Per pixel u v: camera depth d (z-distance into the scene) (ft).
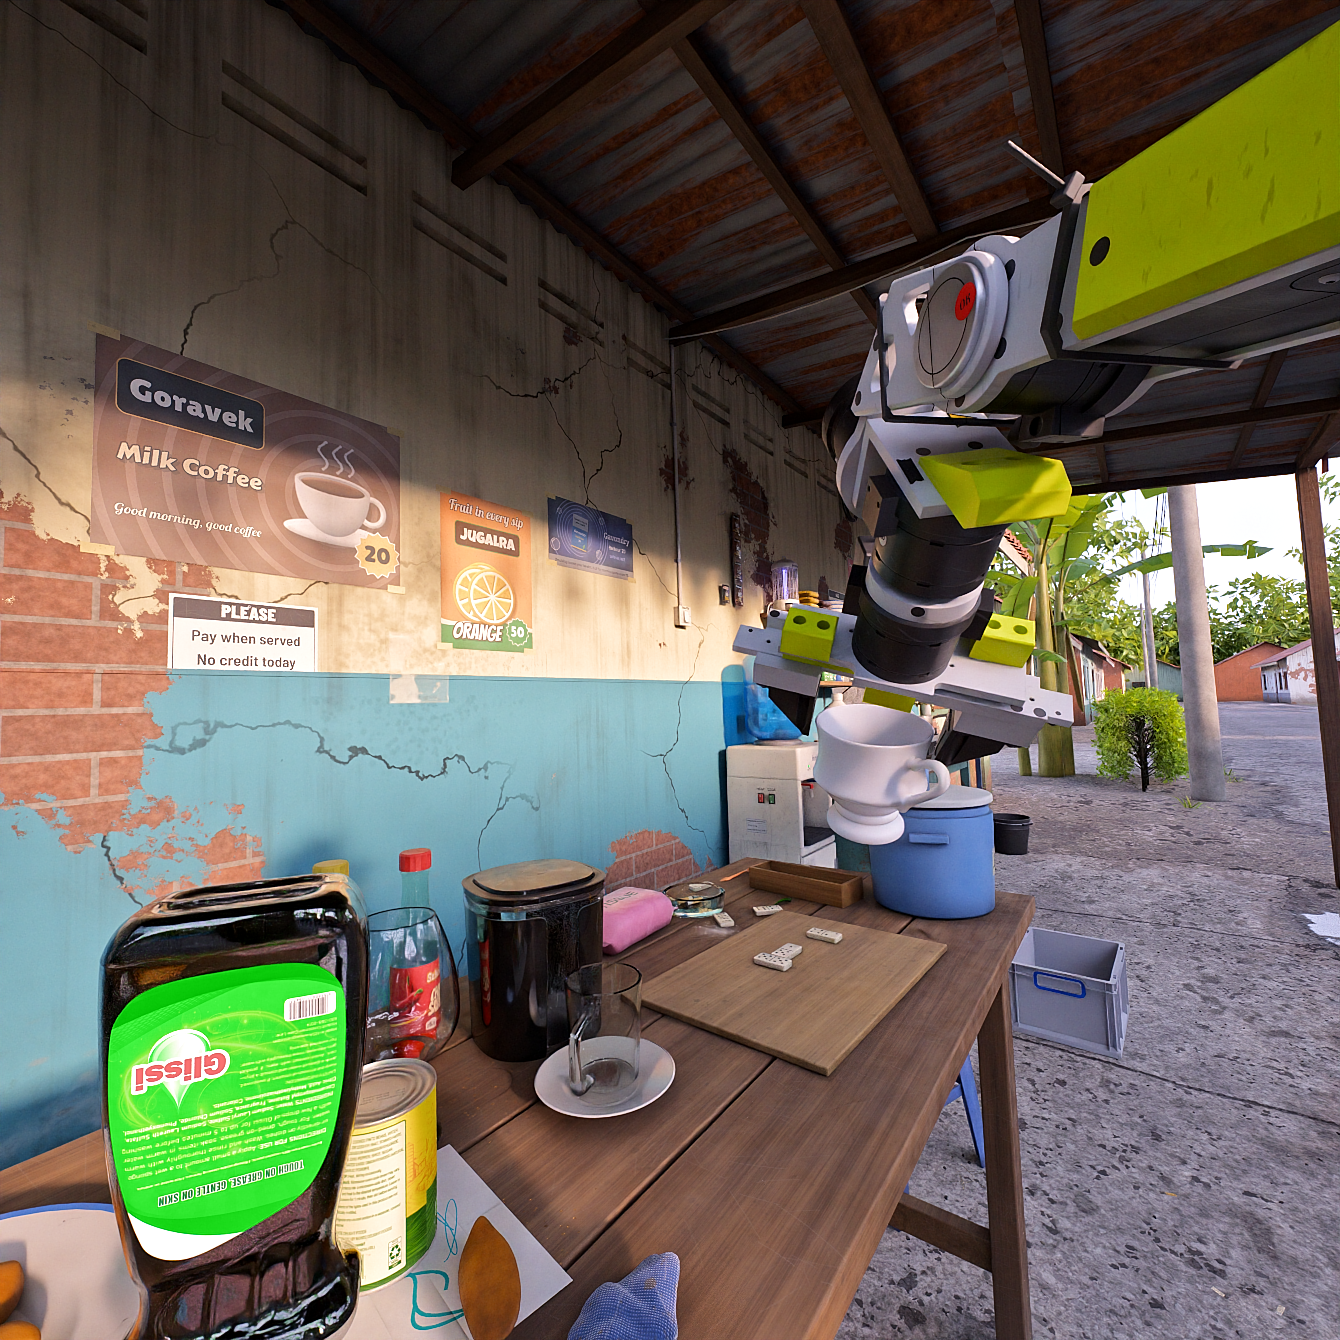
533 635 6.038
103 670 3.497
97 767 3.455
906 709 1.207
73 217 3.536
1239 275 0.447
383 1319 1.215
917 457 0.936
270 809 4.122
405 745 4.904
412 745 4.951
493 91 5.109
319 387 4.568
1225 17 4.163
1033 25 4.169
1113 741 23.993
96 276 3.600
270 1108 0.980
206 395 3.992
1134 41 4.388
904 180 5.484
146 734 3.635
